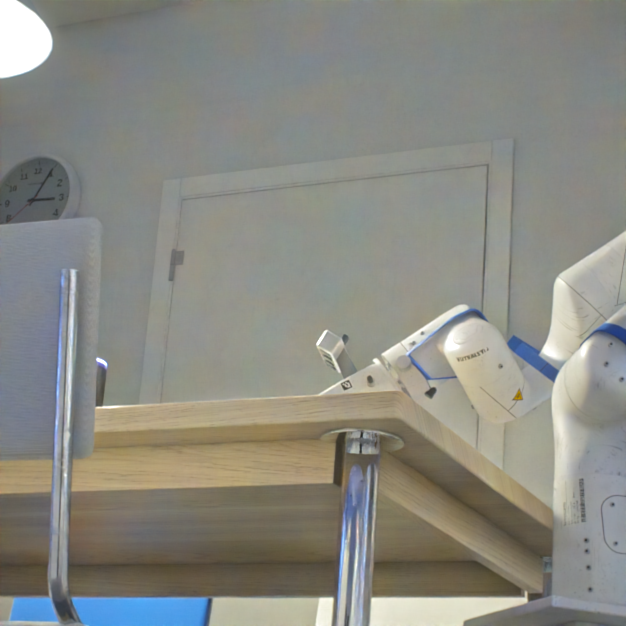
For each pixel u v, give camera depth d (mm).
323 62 4601
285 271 4412
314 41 4638
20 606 3093
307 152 4523
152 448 1832
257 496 2040
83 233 1476
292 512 2114
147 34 4906
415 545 2259
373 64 4528
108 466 1848
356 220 4371
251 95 4668
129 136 4806
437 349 2107
